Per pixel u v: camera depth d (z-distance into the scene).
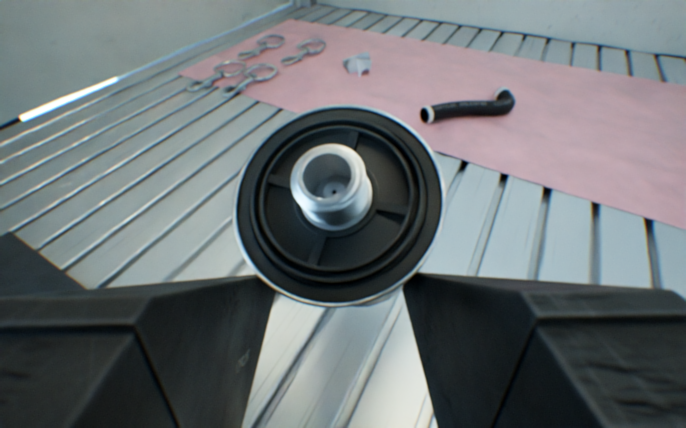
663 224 0.354
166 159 0.452
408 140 0.120
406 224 0.106
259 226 0.115
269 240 0.115
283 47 0.739
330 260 0.109
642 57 0.669
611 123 0.495
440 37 0.770
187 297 0.058
